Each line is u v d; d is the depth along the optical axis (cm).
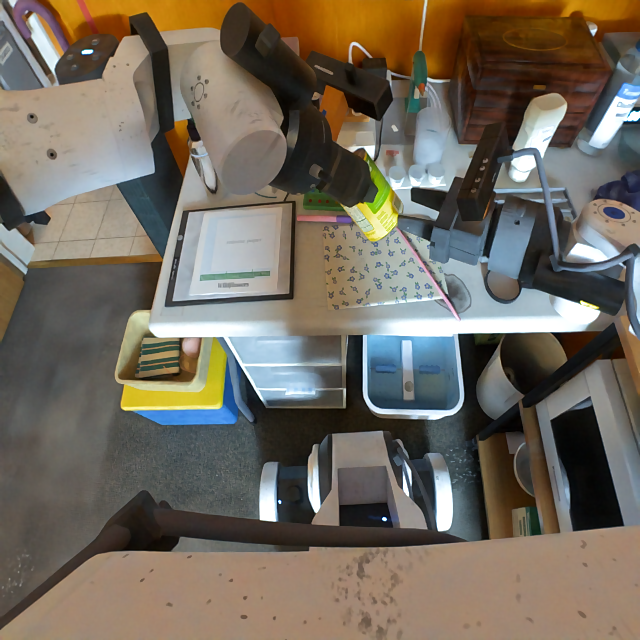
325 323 60.8
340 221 68.4
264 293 62.9
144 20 26.0
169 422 127.7
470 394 128.9
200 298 63.4
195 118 29.1
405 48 82.2
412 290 61.8
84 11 72.7
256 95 28.2
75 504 121.6
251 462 124.4
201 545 114.3
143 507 10.2
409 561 6.0
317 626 5.1
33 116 21.3
